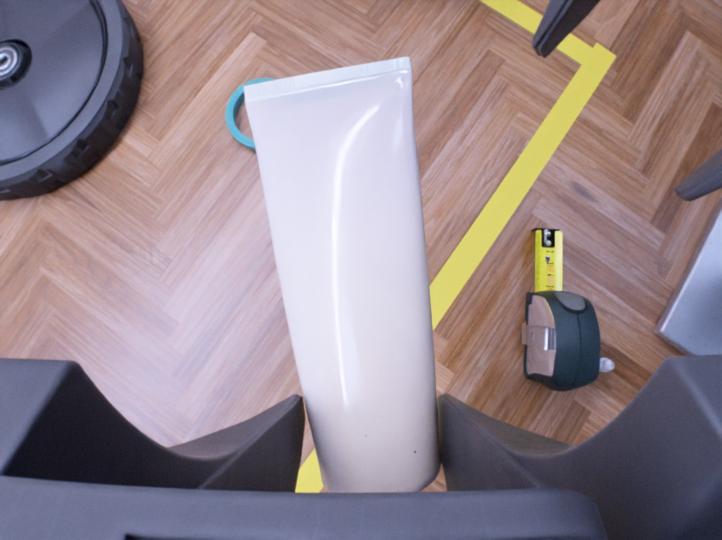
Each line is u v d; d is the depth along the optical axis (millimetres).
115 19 405
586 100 457
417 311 137
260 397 404
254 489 91
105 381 401
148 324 410
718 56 473
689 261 436
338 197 143
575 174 445
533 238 434
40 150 384
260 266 421
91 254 417
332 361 133
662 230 439
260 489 95
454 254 428
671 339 410
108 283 414
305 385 138
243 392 404
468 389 411
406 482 124
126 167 431
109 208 424
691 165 451
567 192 442
